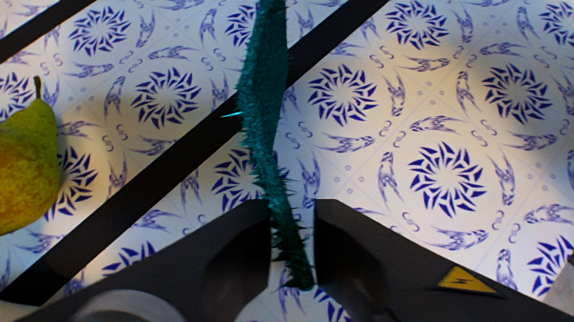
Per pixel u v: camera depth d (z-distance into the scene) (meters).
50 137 0.188
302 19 0.241
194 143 0.205
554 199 0.190
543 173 0.196
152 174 0.198
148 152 0.204
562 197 0.190
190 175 0.198
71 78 0.225
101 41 0.236
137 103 0.217
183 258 0.071
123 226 0.187
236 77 0.223
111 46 0.234
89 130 0.210
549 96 0.215
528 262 0.177
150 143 0.206
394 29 0.236
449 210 0.188
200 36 0.236
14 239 0.185
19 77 0.226
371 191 0.193
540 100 0.214
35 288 0.175
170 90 0.220
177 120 0.212
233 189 0.195
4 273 0.178
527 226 0.184
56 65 0.229
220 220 0.095
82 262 0.180
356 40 0.233
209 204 0.192
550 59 0.226
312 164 0.200
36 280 0.177
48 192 0.169
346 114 0.212
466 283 0.060
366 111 0.212
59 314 0.051
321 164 0.200
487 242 0.182
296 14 0.242
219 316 0.077
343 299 0.091
